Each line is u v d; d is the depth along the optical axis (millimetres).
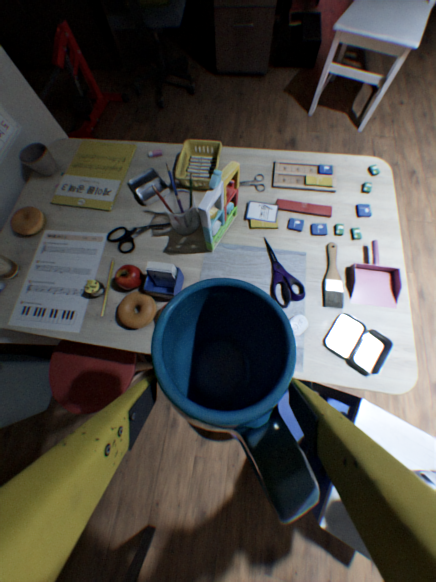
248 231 609
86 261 609
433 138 1385
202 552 812
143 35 1247
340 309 525
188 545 821
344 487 66
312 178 635
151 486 888
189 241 610
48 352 1091
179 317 149
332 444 74
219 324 200
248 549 807
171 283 537
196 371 199
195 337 200
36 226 628
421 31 1025
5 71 639
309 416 92
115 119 1621
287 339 114
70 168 717
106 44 1640
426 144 1372
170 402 105
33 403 920
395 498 51
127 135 1557
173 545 824
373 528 53
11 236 653
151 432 951
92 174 702
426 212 1217
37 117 754
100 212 661
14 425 991
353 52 1714
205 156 704
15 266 599
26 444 964
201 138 1503
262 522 830
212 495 867
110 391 710
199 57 1809
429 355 982
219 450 915
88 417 985
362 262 560
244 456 903
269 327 148
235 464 896
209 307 170
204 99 1632
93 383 721
